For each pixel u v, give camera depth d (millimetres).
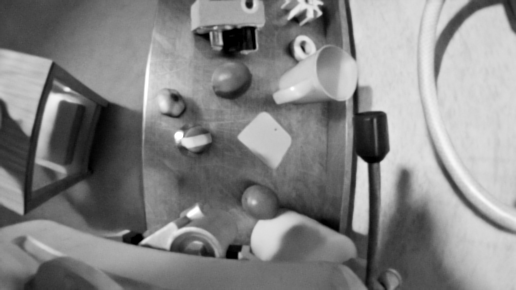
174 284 73
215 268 91
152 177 354
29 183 370
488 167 200
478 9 172
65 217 898
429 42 217
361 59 457
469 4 187
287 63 443
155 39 345
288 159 450
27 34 738
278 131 436
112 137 1002
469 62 221
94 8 905
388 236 379
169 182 365
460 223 238
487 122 202
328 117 484
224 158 400
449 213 262
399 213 362
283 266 95
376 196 181
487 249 175
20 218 769
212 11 306
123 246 101
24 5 681
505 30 132
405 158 359
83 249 85
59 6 808
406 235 339
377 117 158
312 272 87
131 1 985
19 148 338
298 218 374
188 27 366
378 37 403
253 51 414
